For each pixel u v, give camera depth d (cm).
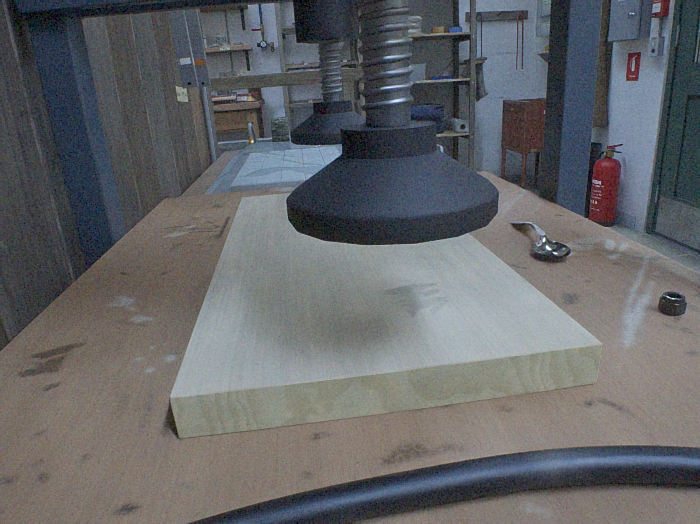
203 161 140.8
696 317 30.3
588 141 56.4
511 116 373.6
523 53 398.8
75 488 20.1
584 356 24.0
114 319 35.7
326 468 20.6
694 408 22.3
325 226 20.0
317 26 48.7
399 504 17.5
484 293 30.2
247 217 51.5
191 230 57.2
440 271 34.0
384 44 20.2
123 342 32.2
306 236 43.8
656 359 26.3
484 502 18.3
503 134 391.9
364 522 17.9
